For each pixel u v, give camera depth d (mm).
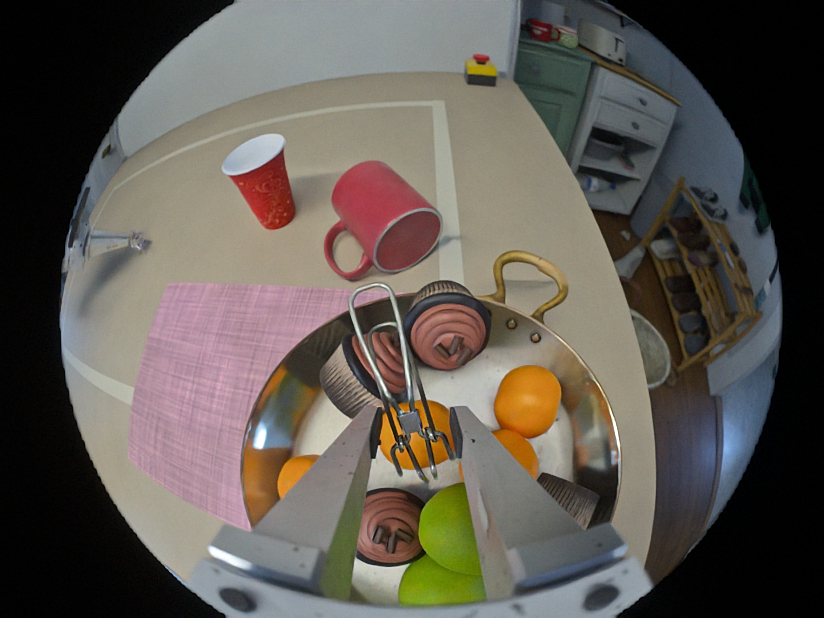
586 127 1016
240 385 276
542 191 410
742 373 743
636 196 1289
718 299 905
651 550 669
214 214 402
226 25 376
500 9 461
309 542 51
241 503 219
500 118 519
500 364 282
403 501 190
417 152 451
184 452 236
